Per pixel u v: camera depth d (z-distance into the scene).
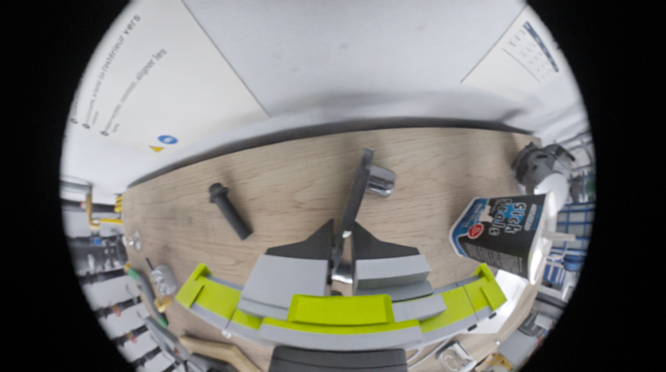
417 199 0.145
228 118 0.123
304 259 0.072
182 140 0.131
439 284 0.130
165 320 0.121
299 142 0.159
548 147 0.062
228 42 0.051
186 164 0.206
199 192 0.159
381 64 0.087
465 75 0.081
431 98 0.125
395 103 0.139
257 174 0.157
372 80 0.105
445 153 0.148
